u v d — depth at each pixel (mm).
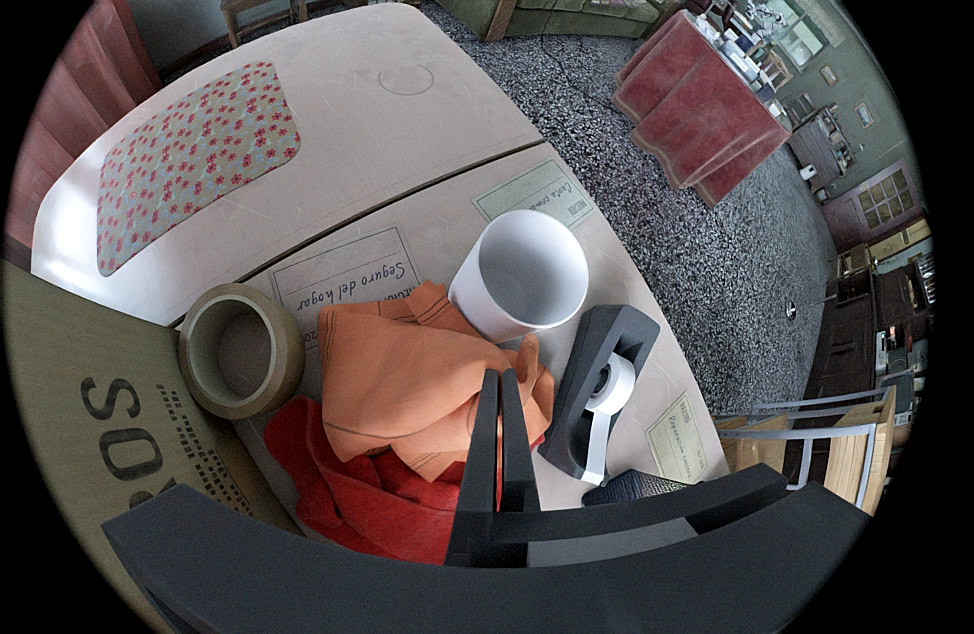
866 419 268
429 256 295
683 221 1479
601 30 1734
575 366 274
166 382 148
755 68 862
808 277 1937
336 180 295
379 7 398
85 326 83
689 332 1284
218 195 260
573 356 288
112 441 72
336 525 186
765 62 2448
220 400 177
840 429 324
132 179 232
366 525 189
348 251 278
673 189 1471
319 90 322
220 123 280
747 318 1445
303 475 208
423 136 332
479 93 371
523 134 365
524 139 363
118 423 83
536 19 1423
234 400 191
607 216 1334
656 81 1261
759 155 1123
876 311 1210
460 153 335
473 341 142
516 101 1414
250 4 798
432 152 328
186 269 234
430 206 309
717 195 1479
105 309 107
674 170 1420
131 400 102
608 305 275
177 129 263
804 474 384
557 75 1574
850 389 1015
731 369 1307
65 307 69
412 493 215
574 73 1627
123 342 116
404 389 153
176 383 160
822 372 1450
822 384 1343
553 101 1483
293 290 257
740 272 1530
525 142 362
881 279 1274
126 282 208
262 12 1148
